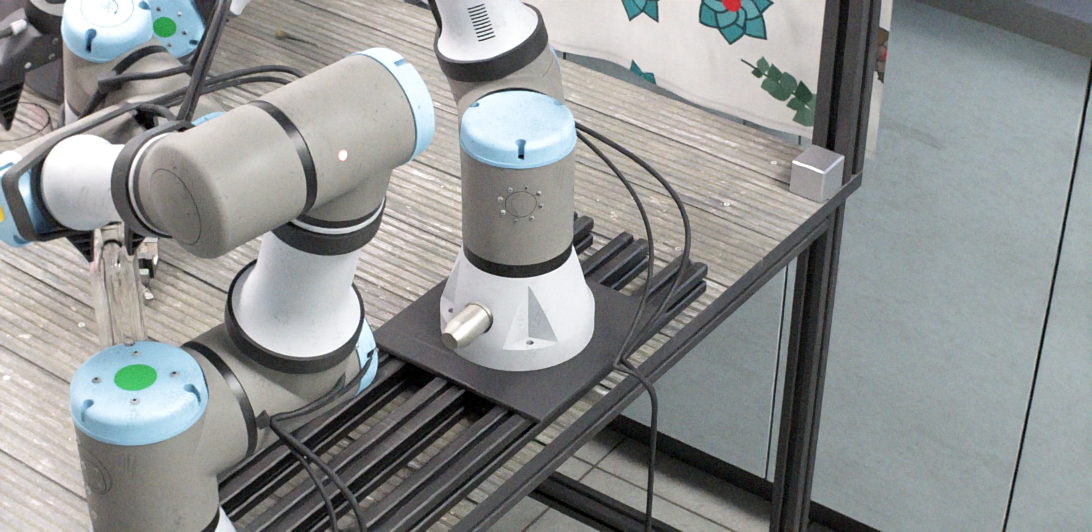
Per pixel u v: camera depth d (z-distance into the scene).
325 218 1.255
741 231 1.902
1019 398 2.326
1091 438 2.290
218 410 1.342
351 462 1.588
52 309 1.788
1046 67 2.092
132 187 1.210
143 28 1.404
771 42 1.999
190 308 1.793
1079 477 2.327
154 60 1.404
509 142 1.568
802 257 2.039
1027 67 2.107
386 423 1.620
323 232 1.265
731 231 1.902
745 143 2.029
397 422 1.623
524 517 2.732
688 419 2.675
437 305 1.740
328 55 2.166
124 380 1.321
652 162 1.998
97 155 1.271
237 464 1.576
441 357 1.681
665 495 2.772
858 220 2.343
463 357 1.681
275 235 1.279
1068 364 2.260
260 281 1.335
